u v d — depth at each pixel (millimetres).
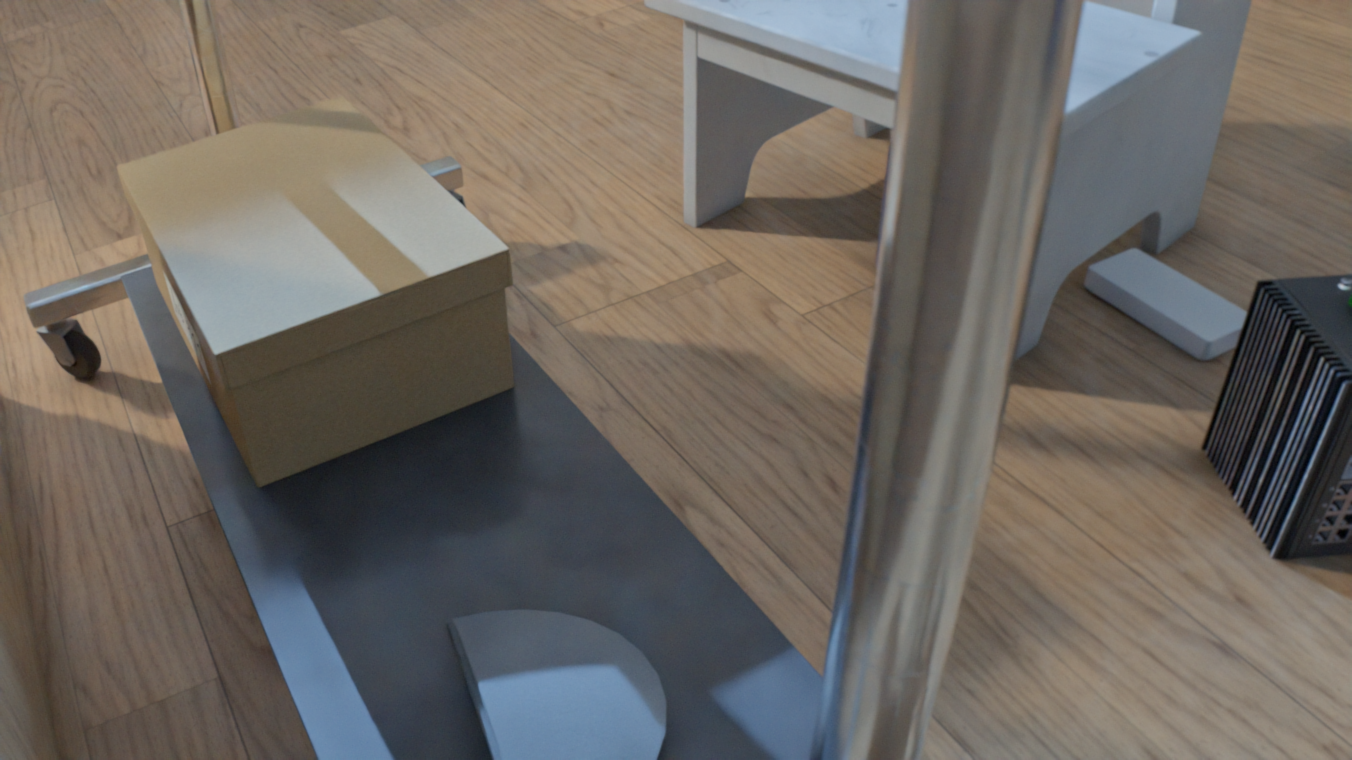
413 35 1674
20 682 660
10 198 1423
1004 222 202
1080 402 850
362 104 1498
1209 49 876
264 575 710
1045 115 192
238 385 725
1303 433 663
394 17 1748
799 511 808
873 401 242
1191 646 660
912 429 234
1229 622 668
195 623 807
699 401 923
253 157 929
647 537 689
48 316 1035
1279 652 643
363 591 687
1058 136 199
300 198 859
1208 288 936
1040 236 211
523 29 1633
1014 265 208
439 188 840
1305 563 691
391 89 1524
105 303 1051
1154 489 767
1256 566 697
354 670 639
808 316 992
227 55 1718
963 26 186
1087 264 991
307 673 642
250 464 769
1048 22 181
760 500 823
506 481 747
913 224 212
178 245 827
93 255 1270
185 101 1595
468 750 585
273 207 854
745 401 914
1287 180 1049
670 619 635
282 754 706
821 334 969
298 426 765
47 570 871
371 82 1554
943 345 220
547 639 618
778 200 1156
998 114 191
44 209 1383
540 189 1245
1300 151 1087
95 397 1049
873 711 285
